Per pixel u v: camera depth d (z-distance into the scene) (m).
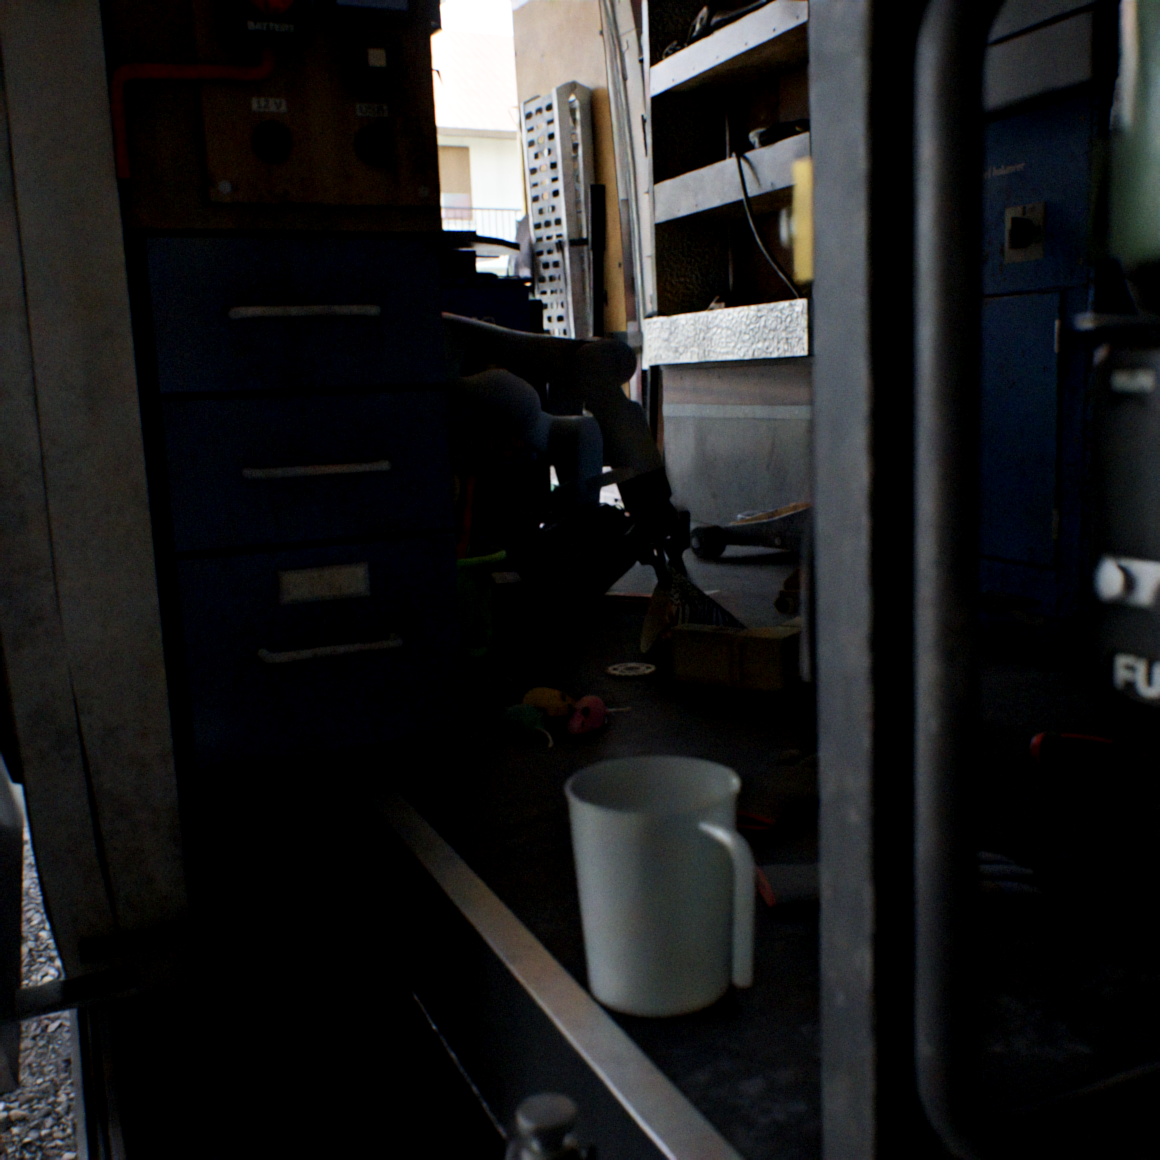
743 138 3.395
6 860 1.337
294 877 1.212
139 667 1.159
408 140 1.187
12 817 1.514
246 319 1.173
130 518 1.139
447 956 1.022
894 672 0.520
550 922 0.935
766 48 2.907
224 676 1.208
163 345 1.146
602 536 2.196
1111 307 1.543
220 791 1.294
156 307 1.139
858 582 0.515
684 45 3.226
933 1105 0.518
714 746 1.357
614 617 2.104
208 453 1.175
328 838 1.221
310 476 1.217
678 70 3.190
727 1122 0.677
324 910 1.229
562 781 1.260
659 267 3.427
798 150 2.746
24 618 1.113
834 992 0.565
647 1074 0.723
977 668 0.488
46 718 1.131
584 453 2.281
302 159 1.149
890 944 0.538
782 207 3.201
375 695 1.273
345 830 1.227
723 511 3.255
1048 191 1.582
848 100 0.489
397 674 1.280
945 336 0.464
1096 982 0.813
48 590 1.118
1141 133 0.432
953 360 0.465
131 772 1.168
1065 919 0.906
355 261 1.208
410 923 1.128
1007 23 1.582
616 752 1.350
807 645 0.612
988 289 1.697
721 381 3.203
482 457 2.466
